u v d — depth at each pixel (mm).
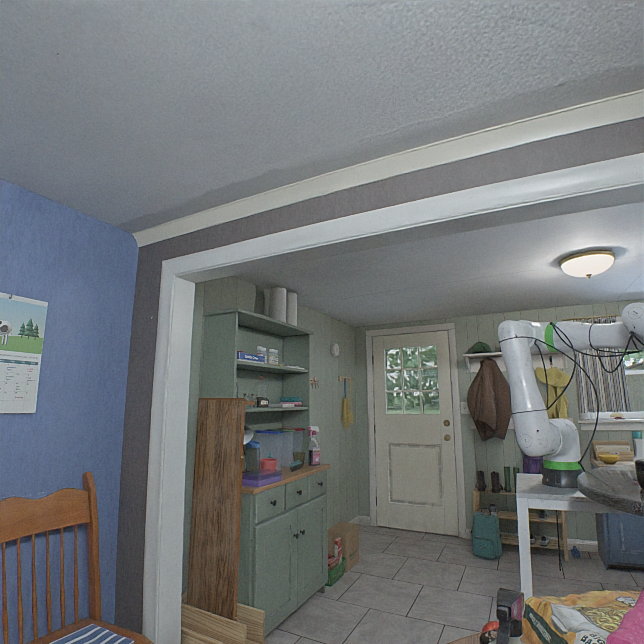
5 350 1367
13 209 1439
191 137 1218
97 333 1716
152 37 857
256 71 966
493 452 3575
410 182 1317
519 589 2514
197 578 1866
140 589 1576
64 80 966
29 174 1385
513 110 1093
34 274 1494
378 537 3637
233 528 1829
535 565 2882
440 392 3896
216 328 2261
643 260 2297
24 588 1330
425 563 3013
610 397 3084
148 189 1521
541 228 1880
